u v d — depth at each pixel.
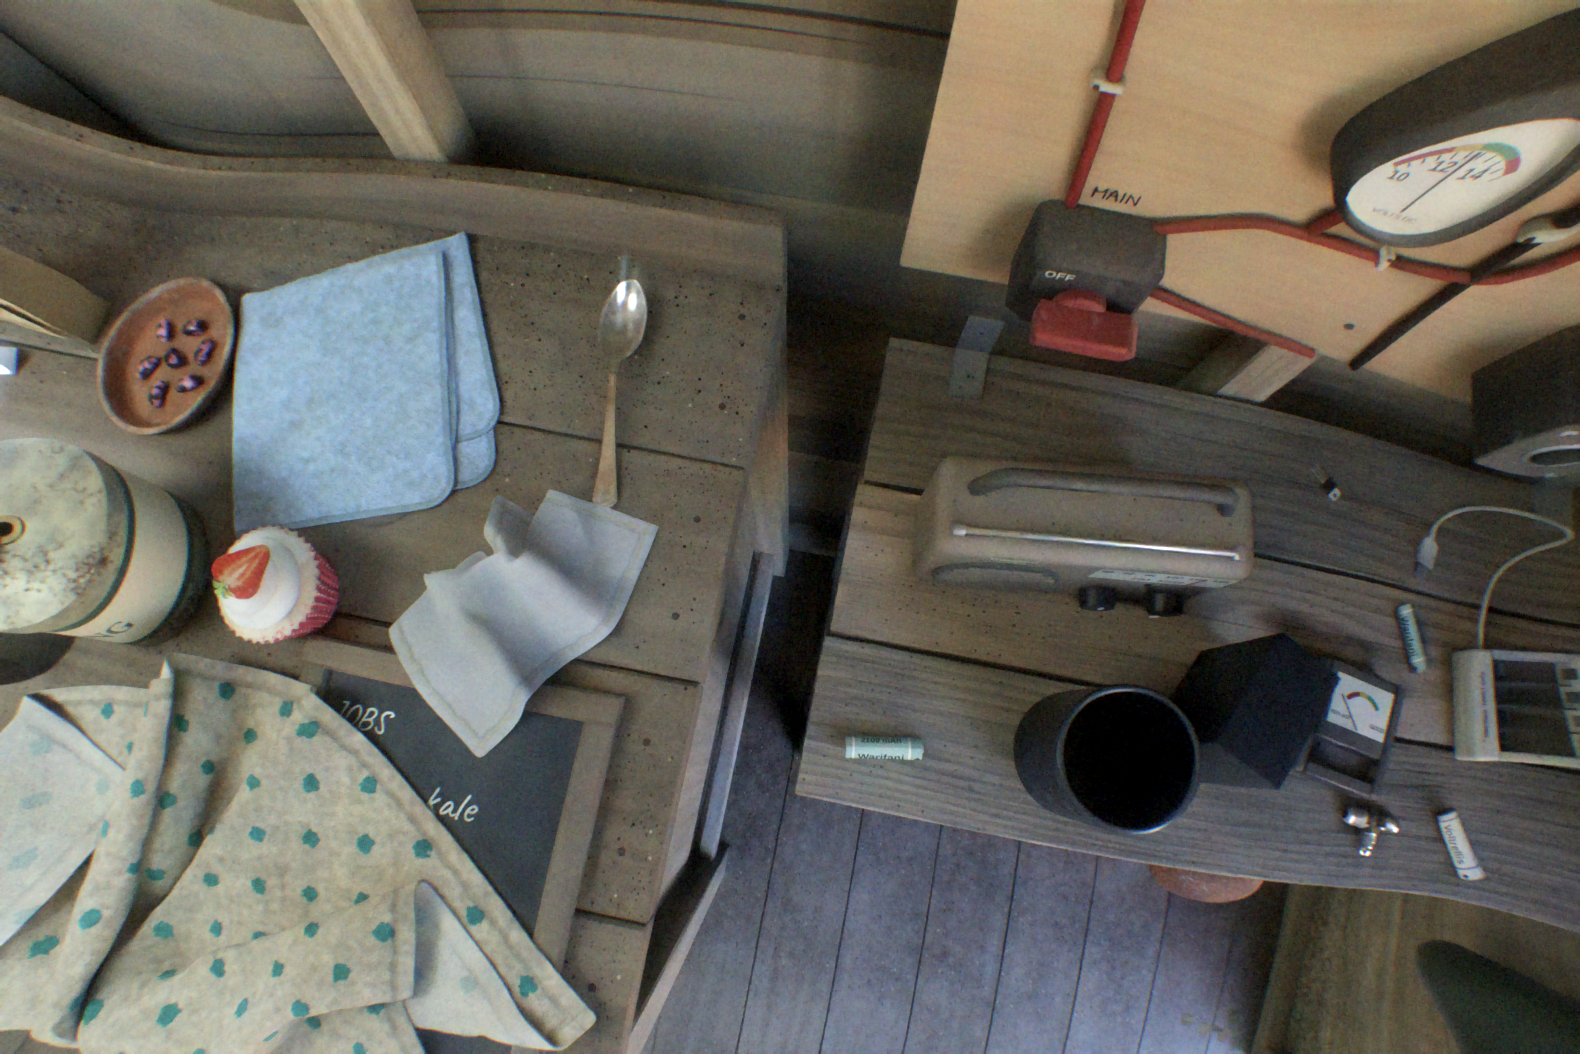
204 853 0.438
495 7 0.393
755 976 1.242
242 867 0.445
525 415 0.513
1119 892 1.263
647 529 0.498
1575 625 0.553
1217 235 0.399
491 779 0.464
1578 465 0.412
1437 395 0.563
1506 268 0.356
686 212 0.473
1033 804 0.526
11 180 0.550
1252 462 0.570
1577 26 0.262
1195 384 0.618
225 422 0.513
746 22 0.389
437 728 0.469
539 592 0.462
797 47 0.400
